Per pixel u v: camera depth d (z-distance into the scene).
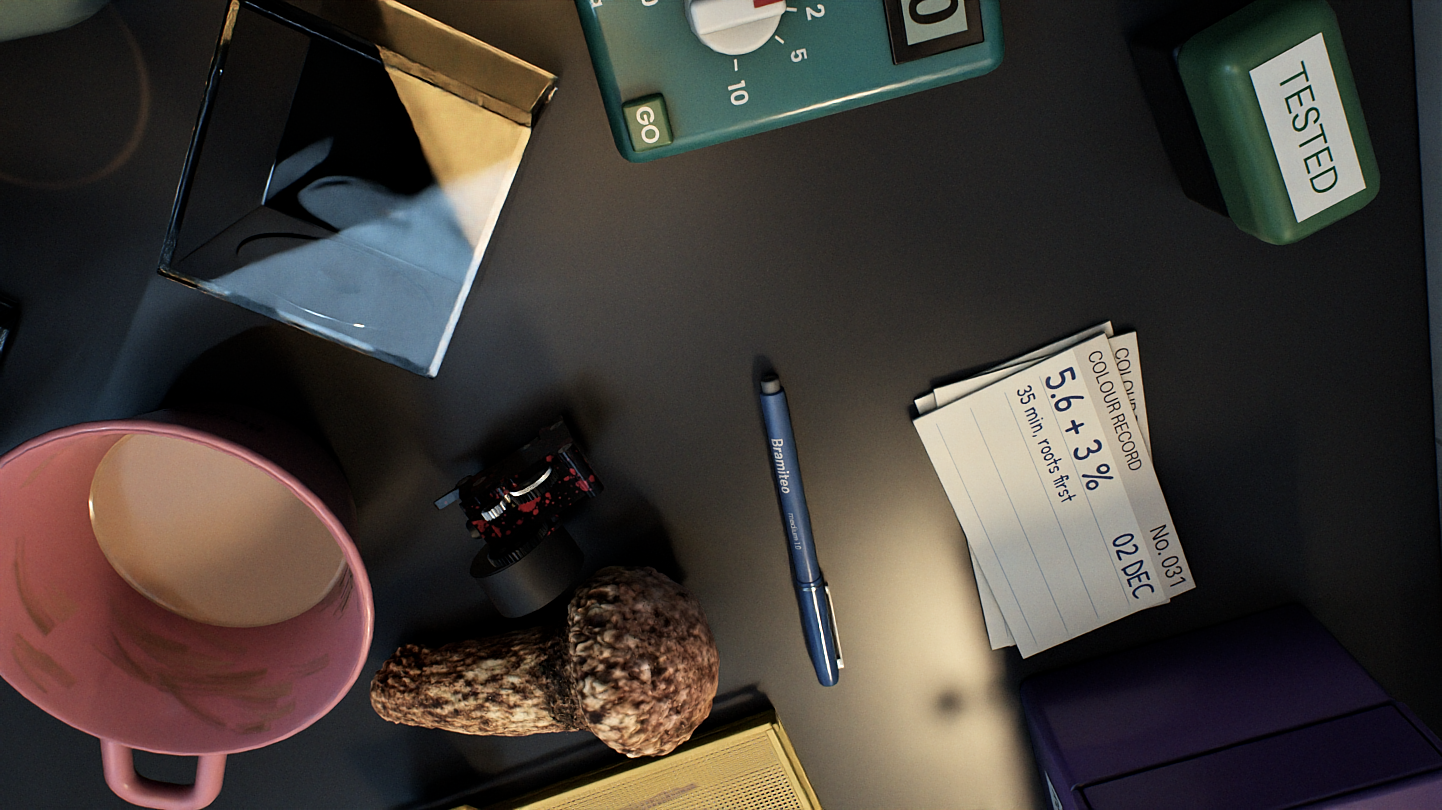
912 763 0.457
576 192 0.343
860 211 0.351
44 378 0.361
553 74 0.327
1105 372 0.376
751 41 0.290
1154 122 0.344
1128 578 0.415
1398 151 0.352
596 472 0.356
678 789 0.440
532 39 0.322
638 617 0.357
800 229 0.353
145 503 0.367
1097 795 0.377
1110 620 0.424
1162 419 0.391
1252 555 0.420
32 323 0.352
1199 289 0.370
